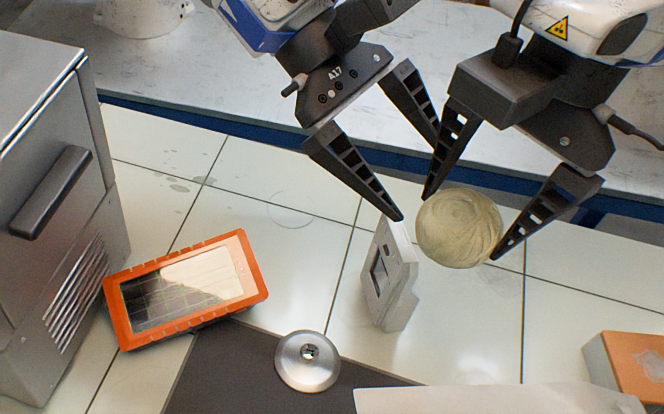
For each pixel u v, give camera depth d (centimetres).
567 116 36.5
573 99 35.4
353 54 45.1
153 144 79.5
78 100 45.5
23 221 40.6
